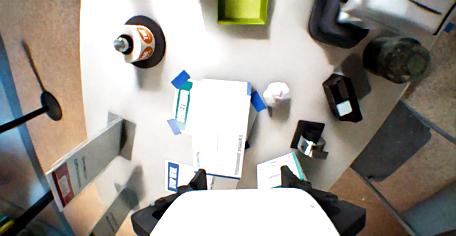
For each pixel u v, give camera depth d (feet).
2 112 5.602
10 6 3.495
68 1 3.276
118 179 1.787
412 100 3.113
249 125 1.239
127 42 0.894
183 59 1.104
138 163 1.605
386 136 2.056
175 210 0.325
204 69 1.113
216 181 1.529
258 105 1.162
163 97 1.247
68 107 4.665
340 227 0.279
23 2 3.400
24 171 7.544
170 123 1.335
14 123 3.578
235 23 0.908
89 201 7.036
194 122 0.967
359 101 1.043
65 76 4.192
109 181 1.841
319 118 1.137
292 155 1.254
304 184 0.435
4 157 7.446
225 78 1.118
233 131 0.954
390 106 1.018
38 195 8.581
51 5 3.356
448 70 2.709
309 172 1.346
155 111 1.311
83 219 8.315
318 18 0.862
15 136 6.163
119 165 1.673
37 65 4.198
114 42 0.867
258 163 1.378
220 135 0.978
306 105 1.113
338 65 0.974
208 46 1.046
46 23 3.580
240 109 0.891
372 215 4.761
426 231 1.592
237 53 1.039
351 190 4.400
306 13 0.886
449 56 2.605
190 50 1.072
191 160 1.473
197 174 0.555
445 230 1.480
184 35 1.037
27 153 6.539
